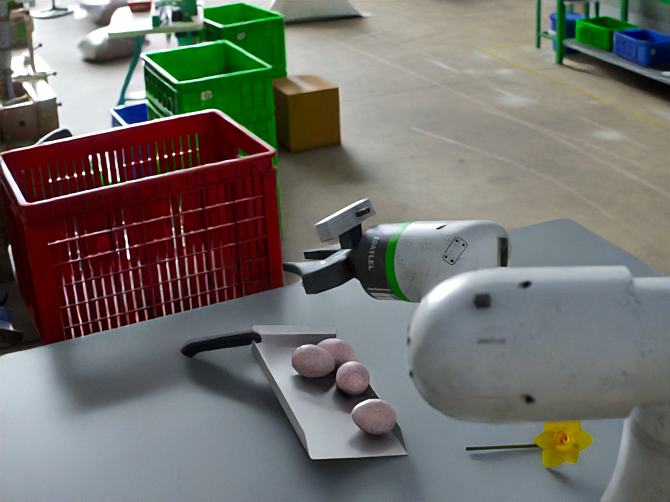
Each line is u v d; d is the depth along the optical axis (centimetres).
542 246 235.6
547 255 231.2
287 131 555.1
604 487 155.0
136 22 554.0
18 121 384.6
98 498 158.0
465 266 120.6
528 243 237.4
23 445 171.4
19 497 158.1
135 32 537.0
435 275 122.4
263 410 179.7
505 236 122.9
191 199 232.9
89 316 247.1
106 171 262.1
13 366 195.8
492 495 155.3
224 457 167.4
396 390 183.8
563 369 75.3
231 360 195.6
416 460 164.6
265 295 219.3
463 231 122.2
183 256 236.7
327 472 162.8
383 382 186.4
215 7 634.9
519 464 162.0
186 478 162.4
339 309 212.4
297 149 557.4
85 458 167.8
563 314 75.7
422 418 175.4
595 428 169.6
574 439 161.0
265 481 161.2
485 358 75.5
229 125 260.2
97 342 203.5
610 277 77.9
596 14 723.1
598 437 167.2
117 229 226.4
